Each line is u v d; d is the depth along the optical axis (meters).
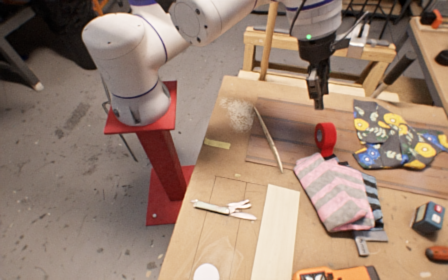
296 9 0.427
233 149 0.683
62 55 2.279
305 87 0.873
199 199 0.598
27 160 1.623
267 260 0.518
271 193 0.605
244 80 0.848
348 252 0.530
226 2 0.384
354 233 0.543
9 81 2.067
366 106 0.777
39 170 1.581
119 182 1.534
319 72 0.495
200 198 0.600
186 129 1.780
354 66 2.205
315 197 0.571
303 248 0.534
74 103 1.925
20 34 2.467
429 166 0.651
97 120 1.826
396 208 0.588
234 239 0.545
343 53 1.133
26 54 2.282
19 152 1.659
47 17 1.740
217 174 0.638
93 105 1.914
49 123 1.807
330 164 0.609
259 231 0.555
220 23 0.390
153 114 0.778
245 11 0.437
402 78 1.413
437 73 0.937
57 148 1.679
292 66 1.376
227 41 2.418
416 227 0.548
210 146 0.688
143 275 1.238
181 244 0.538
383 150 0.665
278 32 1.171
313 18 0.424
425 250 0.522
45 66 2.185
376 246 0.538
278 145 0.687
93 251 1.302
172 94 0.878
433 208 0.531
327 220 0.535
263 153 0.672
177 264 0.515
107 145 1.696
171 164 1.106
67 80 2.080
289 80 0.893
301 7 0.407
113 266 1.261
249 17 2.684
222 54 2.296
